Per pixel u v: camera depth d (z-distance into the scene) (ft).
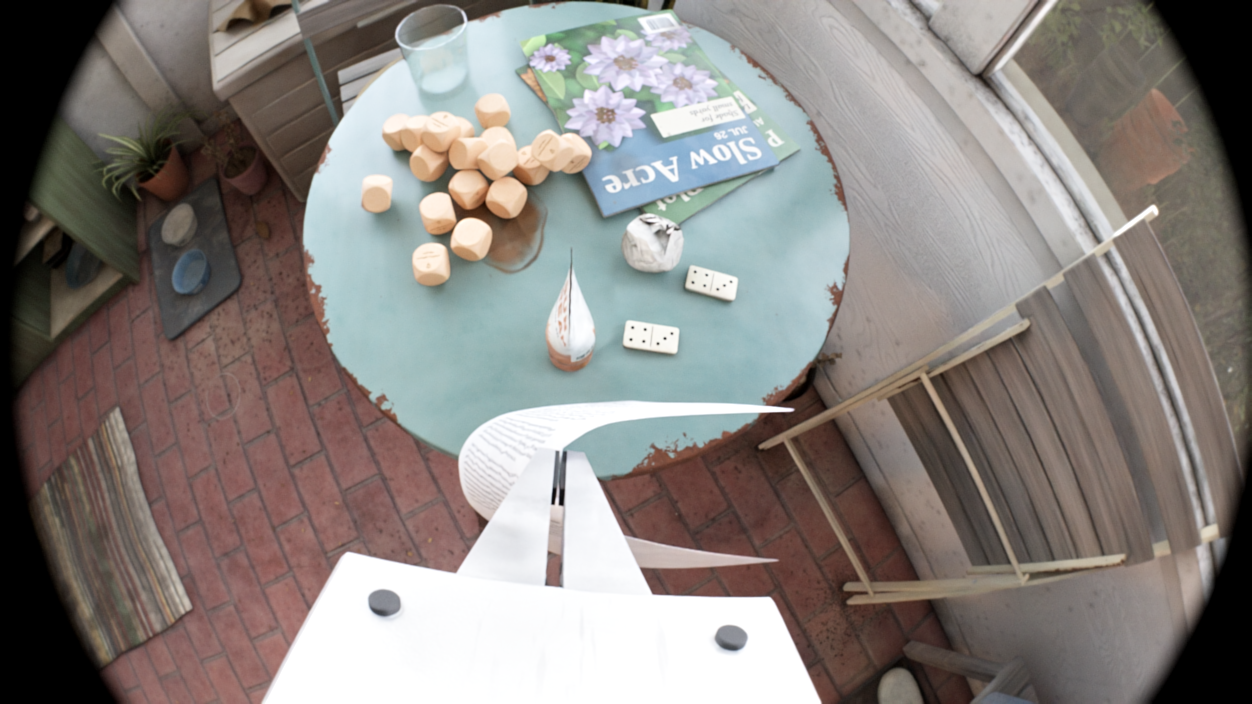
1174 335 1.224
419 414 1.524
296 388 3.725
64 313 3.256
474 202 1.686
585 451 1.548
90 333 3.541
